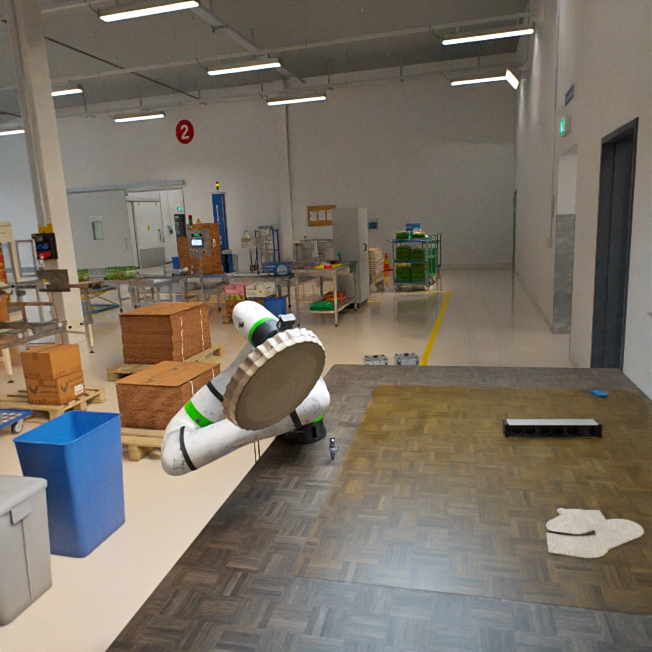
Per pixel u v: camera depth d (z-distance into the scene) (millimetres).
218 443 1543
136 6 7552
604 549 1141
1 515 2159
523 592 1028
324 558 1160
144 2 7519
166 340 5678
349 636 942
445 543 1192
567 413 1908
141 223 21187
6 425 4170
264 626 975
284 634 954
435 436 1766
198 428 1695
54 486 2586
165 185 17692
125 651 933
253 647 928
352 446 1720
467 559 1134
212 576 1120
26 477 2421
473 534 1220
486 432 1779
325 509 1356
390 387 2292
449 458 1603
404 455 1638
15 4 6808
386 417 1954
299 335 1265
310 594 1052
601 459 1551
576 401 2021
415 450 1669
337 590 1060
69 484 2559
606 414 1882
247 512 1360
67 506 2596
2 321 6663
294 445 1751
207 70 10789
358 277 9413
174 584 1101
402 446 1702
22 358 4575
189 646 937
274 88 15994
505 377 2354
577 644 901
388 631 949
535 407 1981
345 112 15731
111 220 18406
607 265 4342
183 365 4380
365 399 2159
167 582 1108
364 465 1585
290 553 1185
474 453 1629
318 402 1563
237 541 1239
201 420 1696
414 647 911
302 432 1757
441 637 930
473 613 982
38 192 7226
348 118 15743
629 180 4181
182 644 942
